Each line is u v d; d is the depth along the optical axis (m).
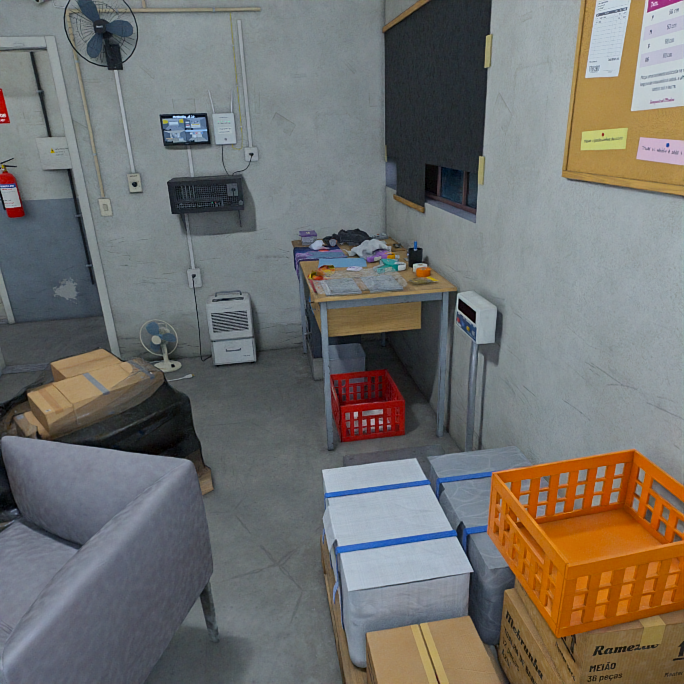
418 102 3.010
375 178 3.917
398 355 4.040
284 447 2.957
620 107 1.385
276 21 3.461
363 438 2.994
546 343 1.882
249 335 3.933
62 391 2.311
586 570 1.061
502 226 2.135
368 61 3.630
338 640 1.693
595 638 1.132
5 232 4.804
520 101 1.905
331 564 1.974
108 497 1.554
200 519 1.623
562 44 1.627
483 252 2.338
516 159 1.972
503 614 1.536
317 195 3.896
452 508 1.777
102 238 3.771
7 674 0.995
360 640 1.548
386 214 4.002
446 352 2.946
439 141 2.736
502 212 2.123
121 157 3.604
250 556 2.214
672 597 1.156
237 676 1.731
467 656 1.416
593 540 1.360
